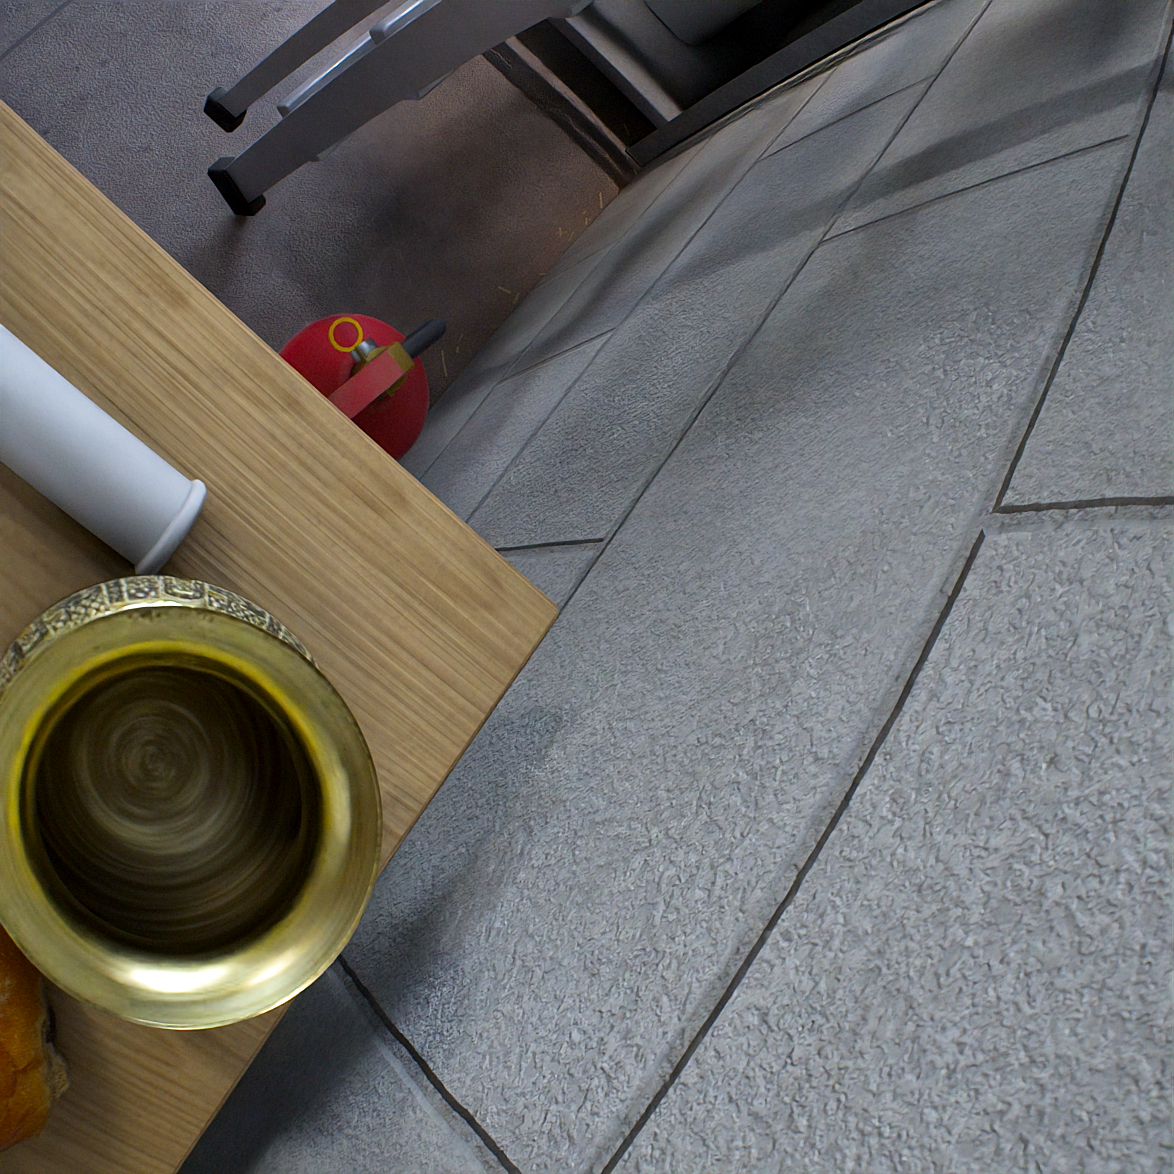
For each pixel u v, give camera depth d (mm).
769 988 238
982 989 190
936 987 200
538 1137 256
